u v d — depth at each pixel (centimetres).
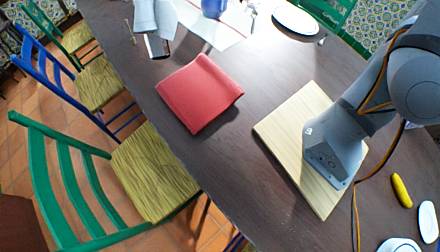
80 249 23.6
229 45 60.2
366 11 146.2
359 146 33.3
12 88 138.4
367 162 43.7
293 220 36.9
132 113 130.5
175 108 45.4
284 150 43.2
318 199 38.0
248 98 50.7
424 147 47.3
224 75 49.5
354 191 38.2
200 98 47.0
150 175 68.7
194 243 95.4
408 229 33.6
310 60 60.5
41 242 76.9
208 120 44.4
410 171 42.5
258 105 49.9
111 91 85.4
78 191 38.7
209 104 46.3
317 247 33.9
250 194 39.5
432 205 35.0
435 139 108.1
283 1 81.2
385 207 37.4
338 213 37.4
